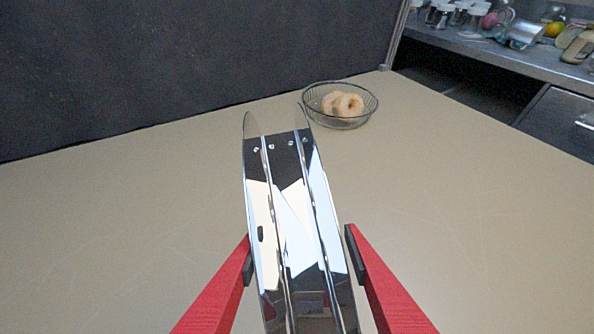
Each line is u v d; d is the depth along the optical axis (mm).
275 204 196
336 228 90
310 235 184
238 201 518
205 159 612
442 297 391
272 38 743
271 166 210
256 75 795
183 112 732
